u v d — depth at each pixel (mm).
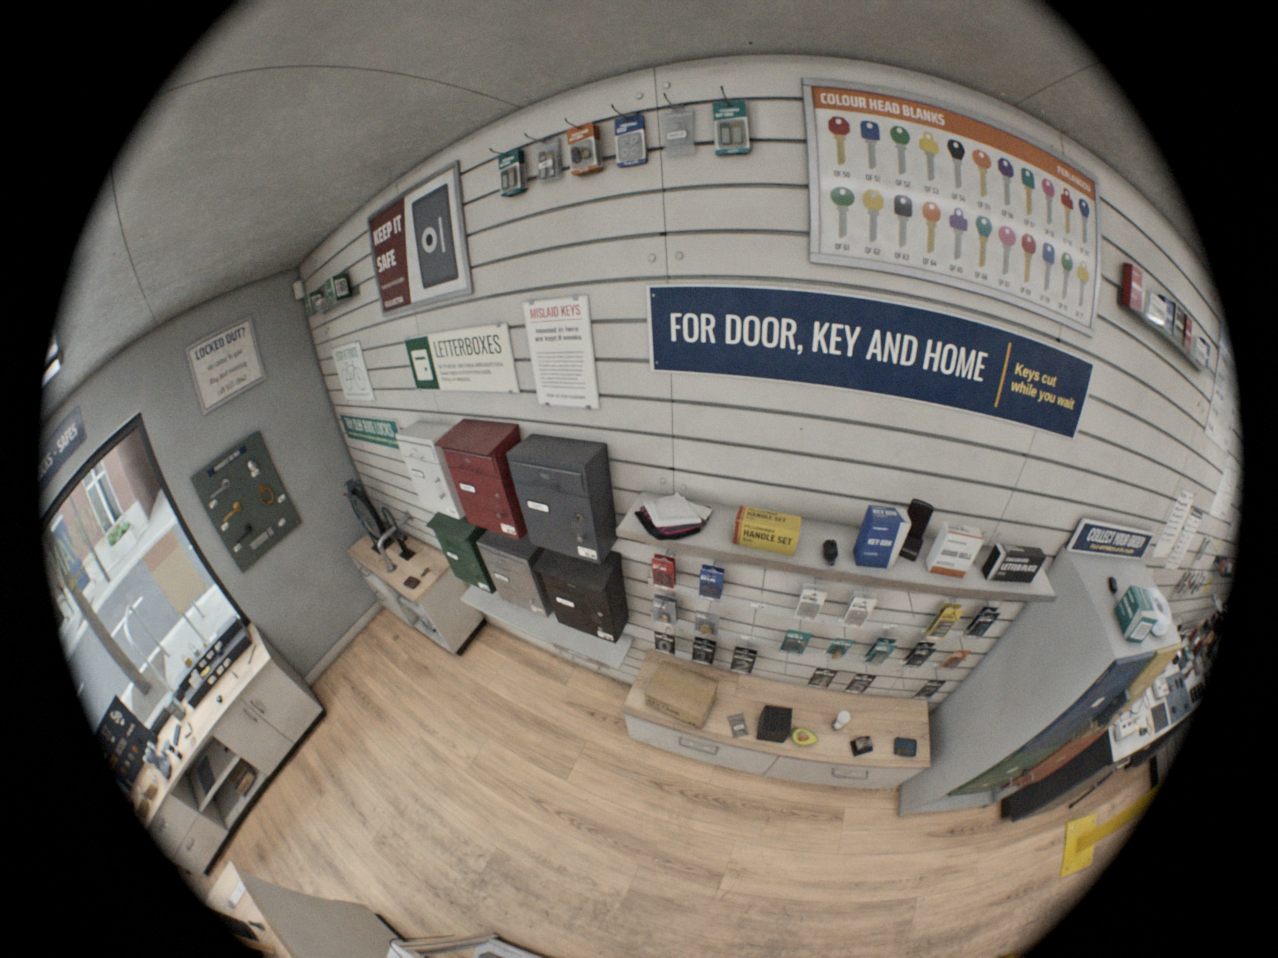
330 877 550
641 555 1242
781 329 714
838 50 329
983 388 561
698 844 1056
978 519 696
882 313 605
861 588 954
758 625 1200
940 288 526
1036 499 584
